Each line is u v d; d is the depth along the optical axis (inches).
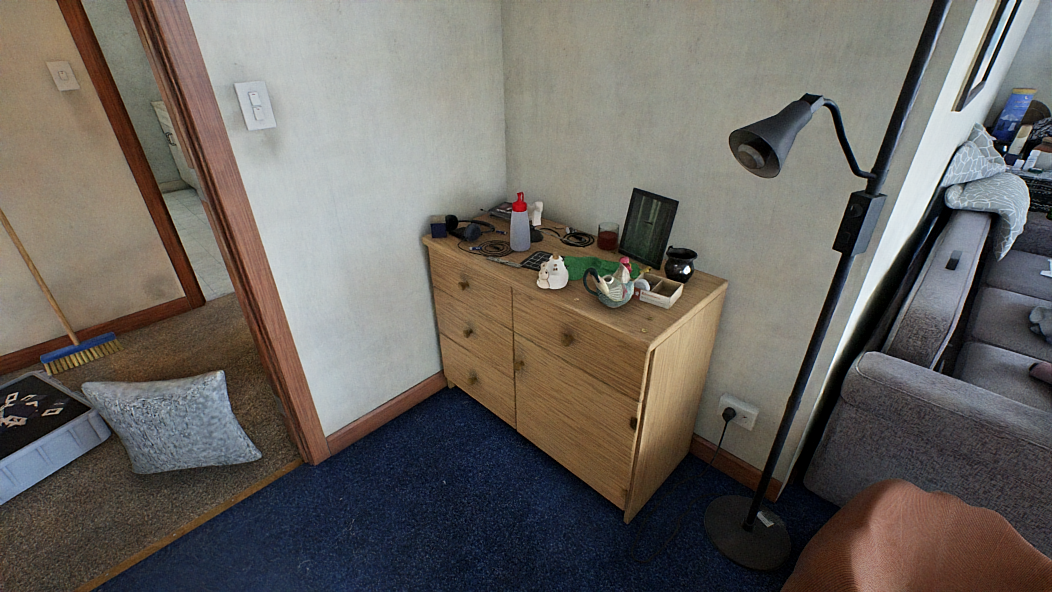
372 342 69.18
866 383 51.08
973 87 56.26
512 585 53.93
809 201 46.85
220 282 118.17
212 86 44.99
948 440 47.37
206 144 45.72
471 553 57.23
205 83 44.02
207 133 45.47
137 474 67.96
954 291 55.78
